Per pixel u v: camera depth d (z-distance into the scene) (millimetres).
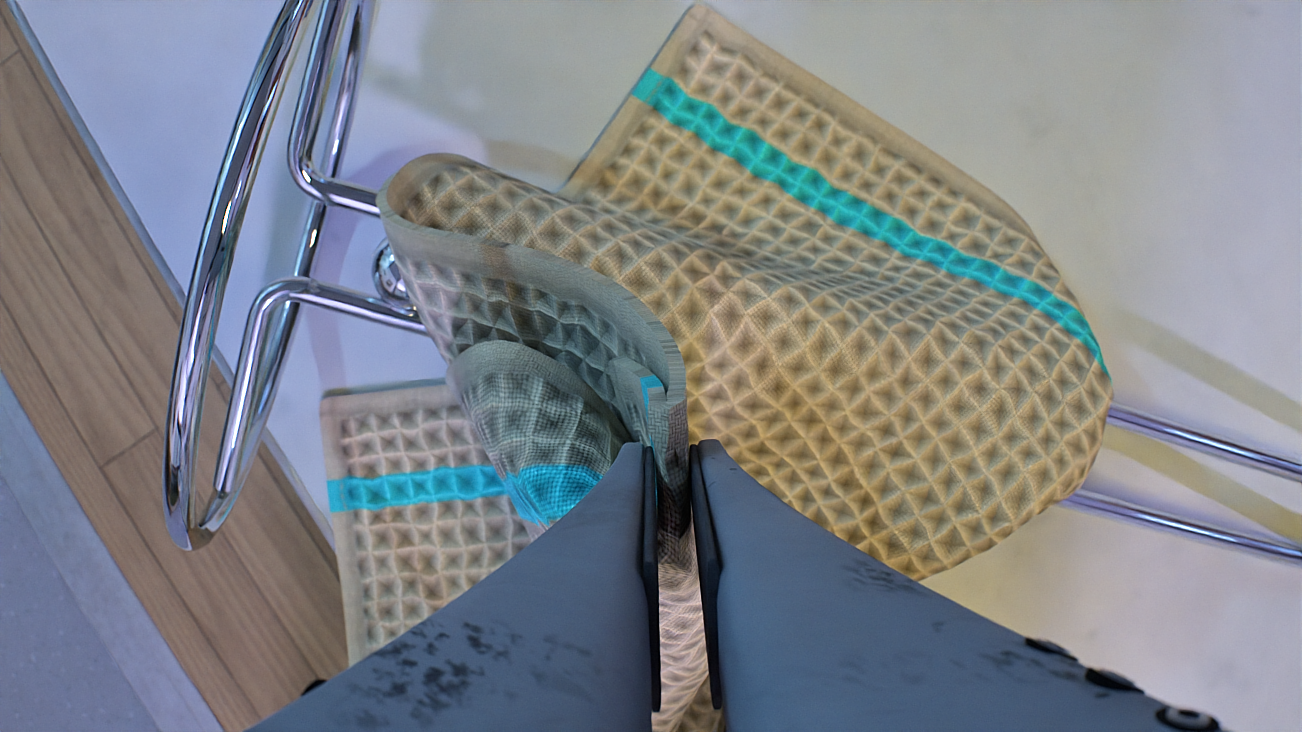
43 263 1090
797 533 119
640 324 187
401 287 258
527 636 94
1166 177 326
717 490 139
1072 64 326
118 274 1087
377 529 333
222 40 334
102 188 1086
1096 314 328
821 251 318
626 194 328
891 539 286
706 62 327
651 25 330
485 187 264
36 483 1092
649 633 117
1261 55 324
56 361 1091
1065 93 326
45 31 336
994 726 73
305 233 328
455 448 332
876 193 325
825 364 274
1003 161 328
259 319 264
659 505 160
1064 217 327
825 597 99
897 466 283
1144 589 329
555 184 332
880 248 319
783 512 127
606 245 266
